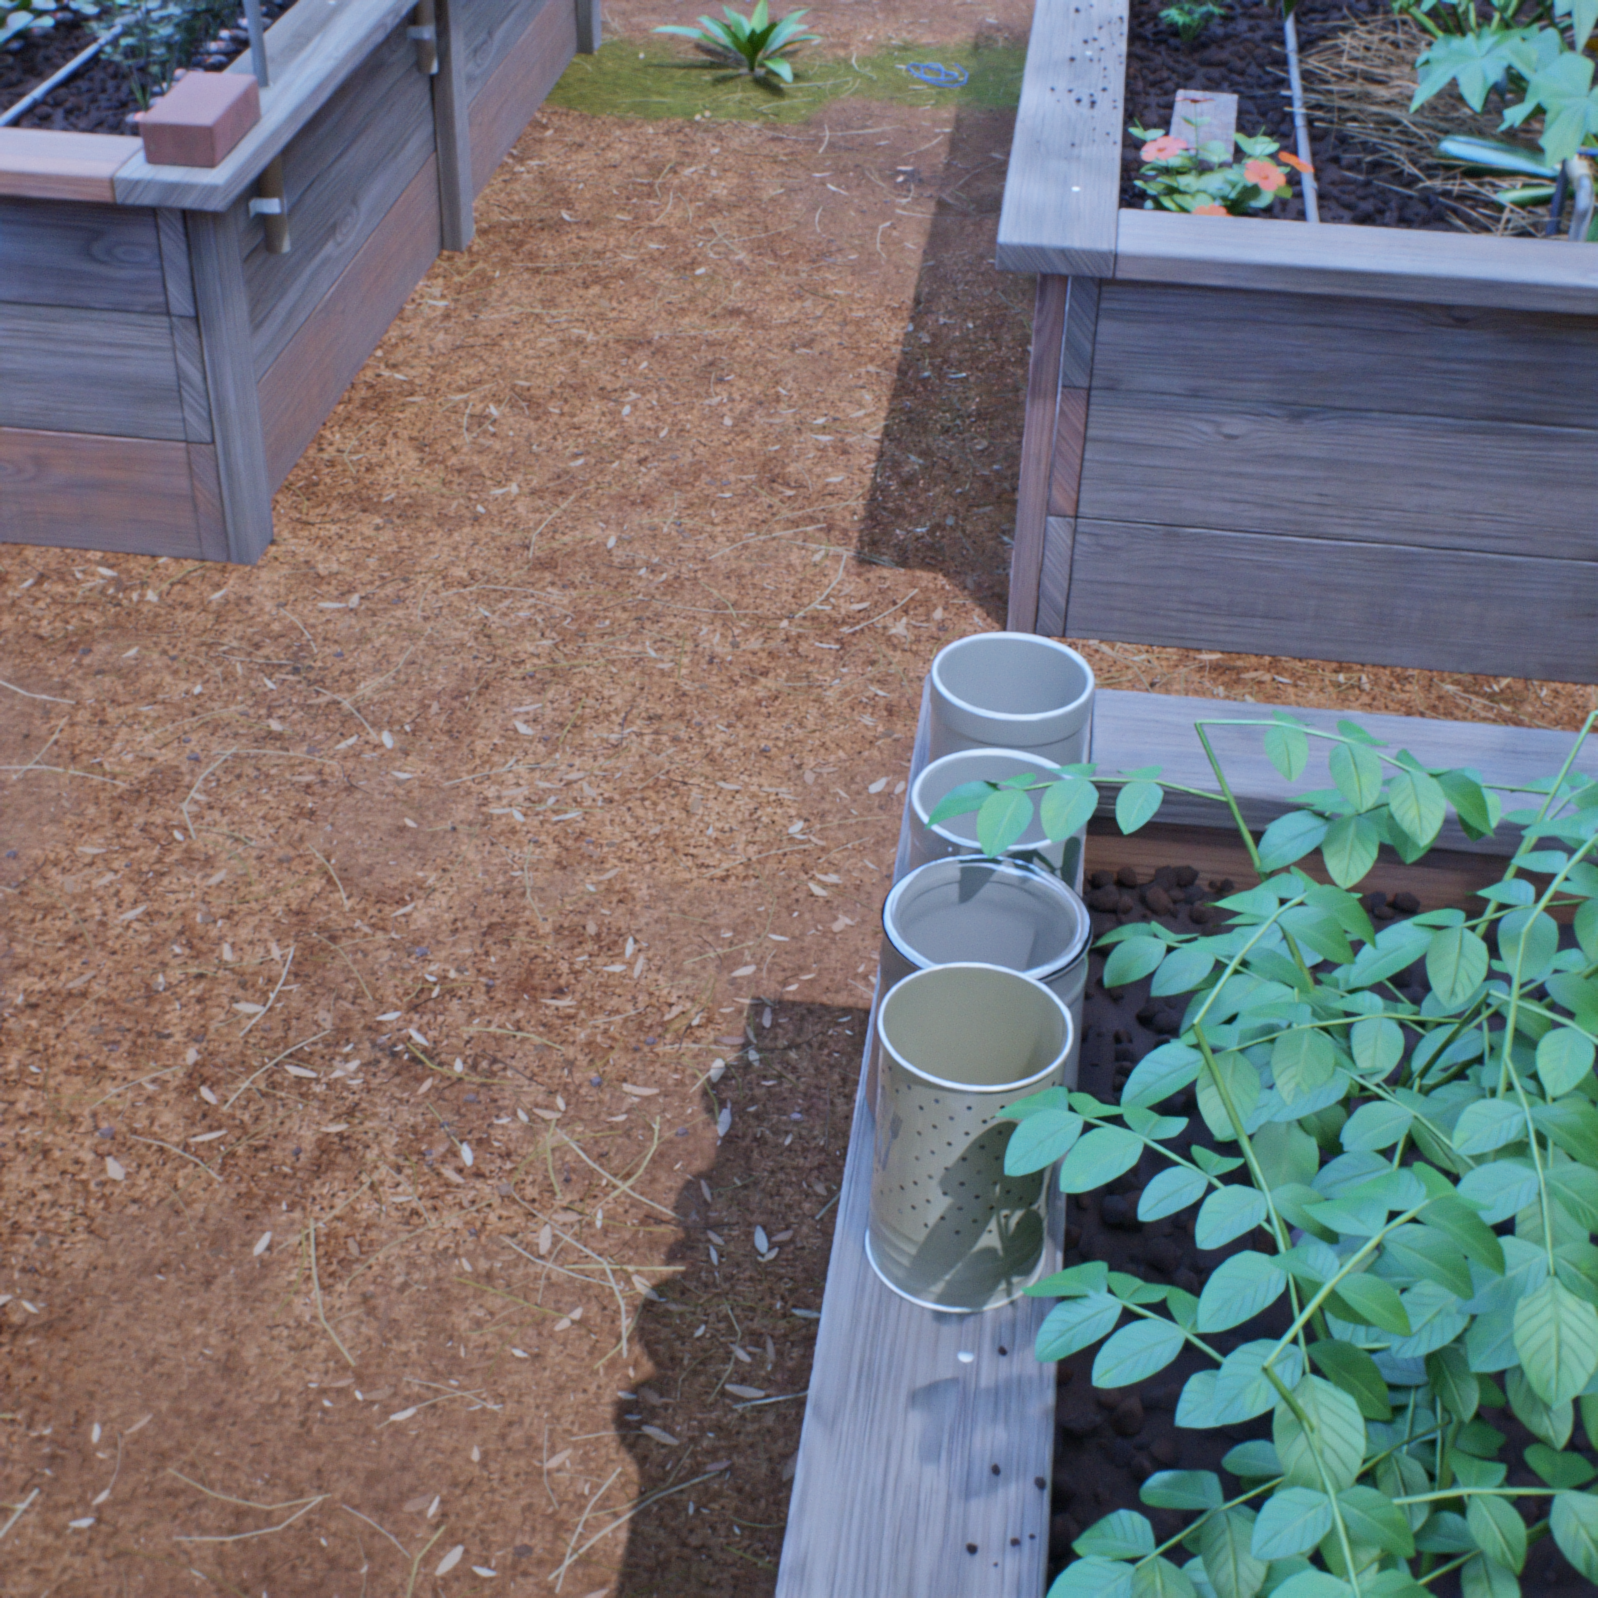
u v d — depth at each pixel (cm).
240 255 309.4
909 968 140.6
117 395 315.0
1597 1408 113.9
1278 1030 128.0
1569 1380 104.1
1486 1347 111.5
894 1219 136.4
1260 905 117.8
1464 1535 113.0
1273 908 117.2
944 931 150.9
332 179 357.9
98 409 316.6
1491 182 323.7
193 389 312.8
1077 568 310.7
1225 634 313.4
